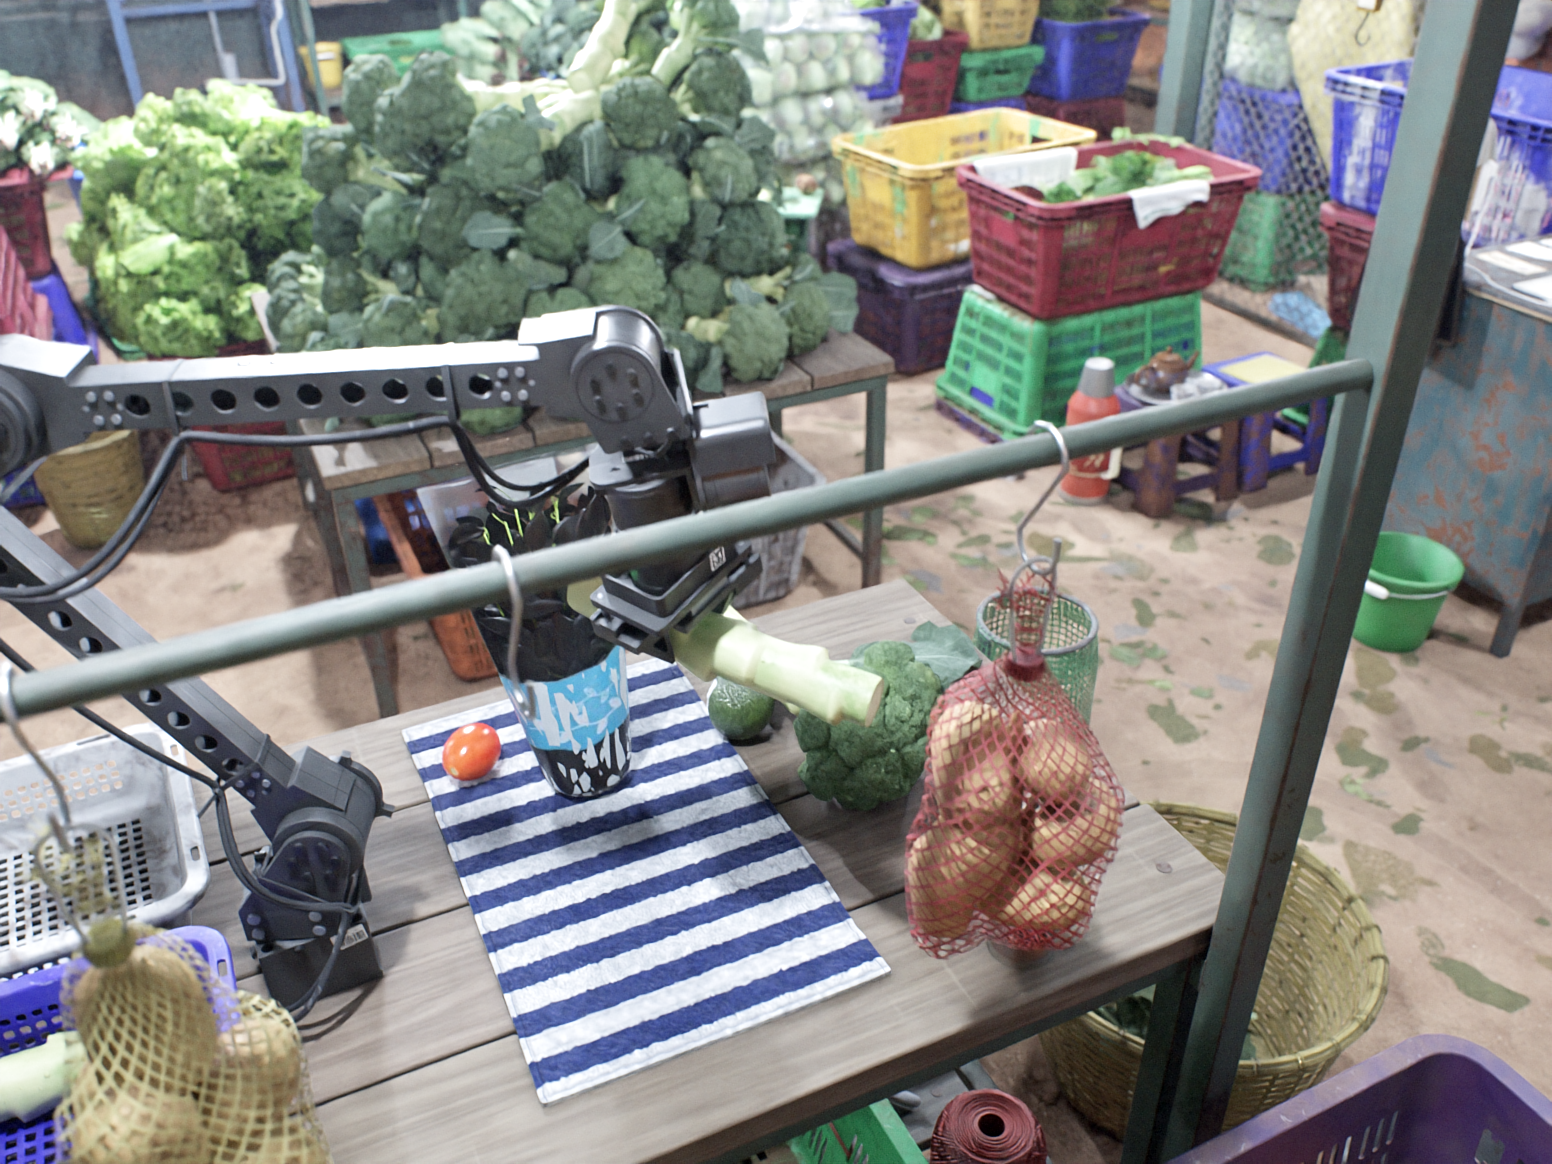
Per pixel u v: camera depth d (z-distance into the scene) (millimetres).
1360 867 2305
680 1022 1057
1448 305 2697
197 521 3459
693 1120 985
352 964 1087
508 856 1222
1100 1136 1867
